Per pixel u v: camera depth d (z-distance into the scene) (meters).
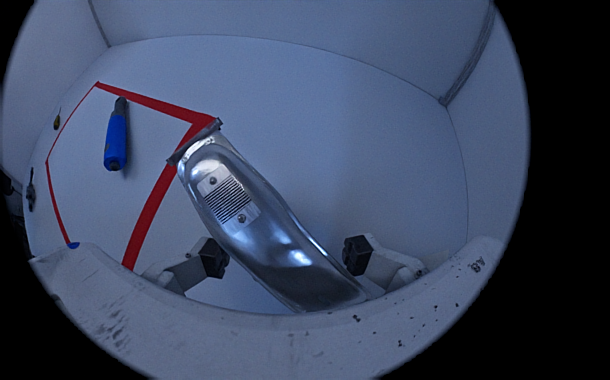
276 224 0.058
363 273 0.052
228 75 0.335
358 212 0.177
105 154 0.175
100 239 0.141
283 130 0.251
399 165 0.208
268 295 0.128
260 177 0.070
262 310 0.116
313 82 0.315
